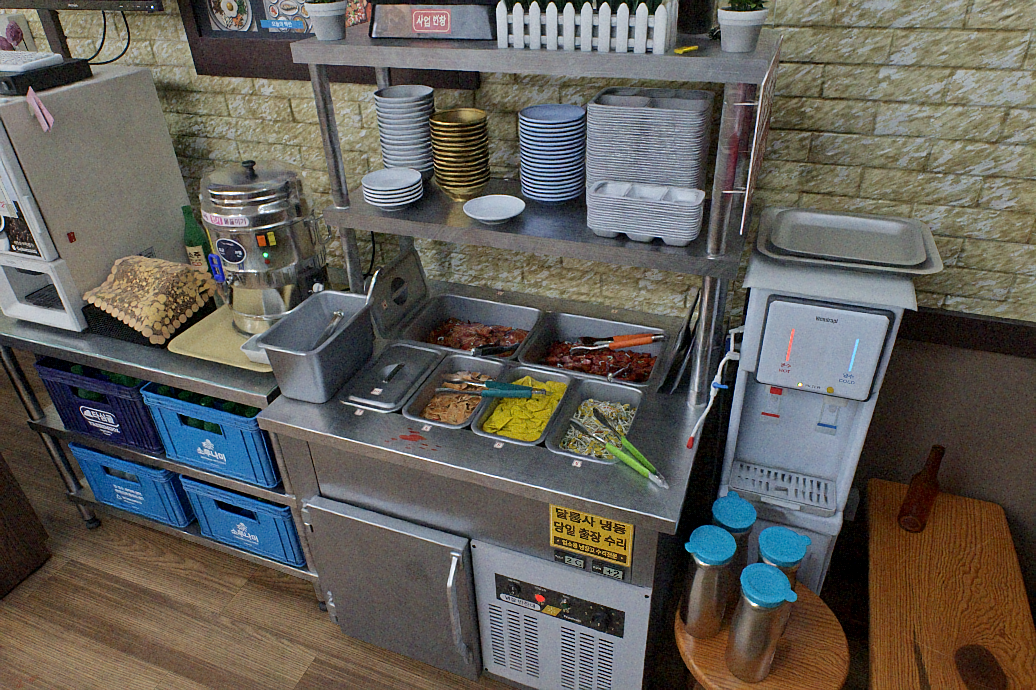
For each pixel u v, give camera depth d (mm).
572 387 1529
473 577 1562
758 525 1549
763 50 1130
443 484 1433
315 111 1889
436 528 1519
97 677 1846
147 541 2243
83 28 2036
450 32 1316
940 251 1491
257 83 1912
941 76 1331
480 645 1696
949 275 1509
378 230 1511
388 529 1520
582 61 1169
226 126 2028
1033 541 1761
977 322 1518
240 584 2087
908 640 1402
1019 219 1406
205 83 1976
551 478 1292
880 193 1476
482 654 1691
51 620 2001
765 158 1532
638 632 1428
